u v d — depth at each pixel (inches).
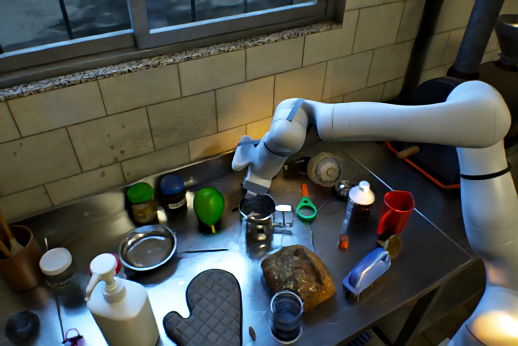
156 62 37.23
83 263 39.13
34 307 35.18
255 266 38.92
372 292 36.69
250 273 38.27
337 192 46.42
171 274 38.16
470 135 22.26
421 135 23.66
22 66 34.34
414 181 49.12
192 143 44.93
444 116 22.53
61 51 35.30
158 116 40.61
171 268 38.71
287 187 48.11
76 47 35.76
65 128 36.39
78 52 36.10
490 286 29.54
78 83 34.62
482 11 39.54
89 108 36.43
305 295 33.75
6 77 33.27
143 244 40.37
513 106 44.50
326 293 34.55
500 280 28.49
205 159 46.85
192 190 47.62
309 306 34.02
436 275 38.15
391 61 54.10
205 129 44.69
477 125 21.85
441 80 44.25
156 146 42.68
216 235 42.03
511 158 52.92
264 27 42.92
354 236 42.03
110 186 42.75
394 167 51.29
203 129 44.54
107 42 36.89
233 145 48.36
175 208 43.62
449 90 43.35
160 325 34.05
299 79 47.46
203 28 39.63
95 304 28.34
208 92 41.94
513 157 53.10
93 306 28.29
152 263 38.52
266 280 36.96
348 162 52.08
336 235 42.12
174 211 43.90
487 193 24.73
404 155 46.19
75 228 42.76
